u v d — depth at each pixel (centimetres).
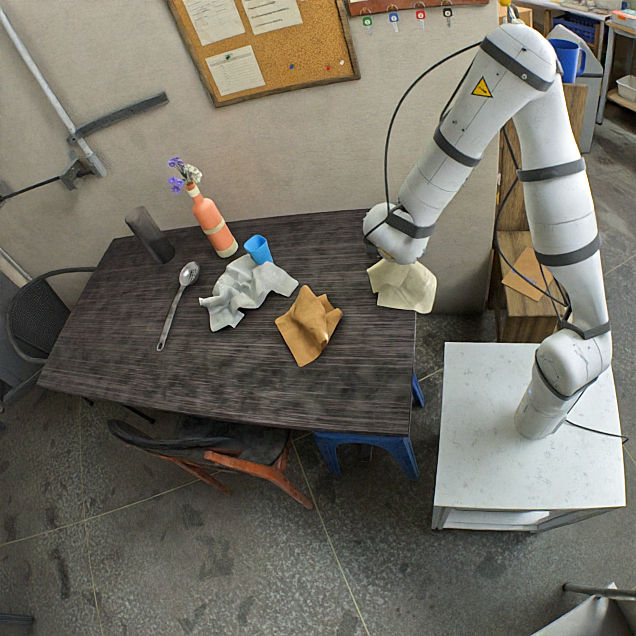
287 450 121.8
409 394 87.5
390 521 133.3
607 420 68.4
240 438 120.1
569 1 195.7
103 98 108.5
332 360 98.0
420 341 175.7
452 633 102.4
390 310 102.4
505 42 32.5
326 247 122.4
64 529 158.0
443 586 113.8
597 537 106.2
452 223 134.1
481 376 83.2
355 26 83.6
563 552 107.7
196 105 109.6
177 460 120.4
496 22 74.7
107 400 109.3
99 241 176.2
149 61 96.9
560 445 69.1
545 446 70.0
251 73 97.7
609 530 105.9
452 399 82.0
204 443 82.6
